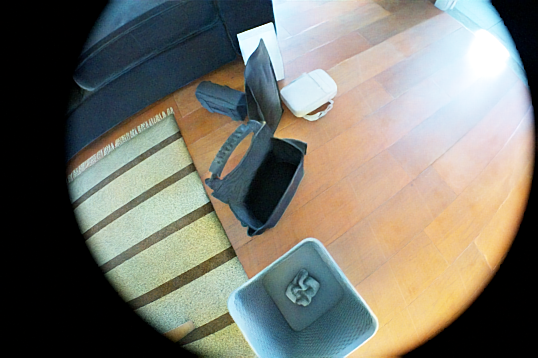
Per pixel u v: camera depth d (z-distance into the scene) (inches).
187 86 35.21
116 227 25.25
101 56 20.20
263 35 27.46
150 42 22.82
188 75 30.35
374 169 27.93
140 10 20.96
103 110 25.74
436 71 34.87
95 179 28.25
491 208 24.81
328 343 15.11
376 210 25.71
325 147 29.50
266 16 29.38
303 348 16.49
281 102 30.36
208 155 29.60
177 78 29.61
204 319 20.82
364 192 26.70
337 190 26.93
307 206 26.22
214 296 21.93
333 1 44.14
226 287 22.36
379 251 23.69
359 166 28.16
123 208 26.39
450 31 39.57
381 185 26.99
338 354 12.74
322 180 27.53
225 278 22.77
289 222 25.49
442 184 26.66
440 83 33.72
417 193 26.34
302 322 20.71
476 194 25.77
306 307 21.36
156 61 25.66
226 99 28.48
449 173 27.21
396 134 29.98
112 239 24.53
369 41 38.27
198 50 28.16
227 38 29.36
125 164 29.18
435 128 30.17
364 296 21.71
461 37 38.82
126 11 21.07
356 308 17.47
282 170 28.17
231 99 28.37
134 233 24.96
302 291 21.88
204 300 21.73
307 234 24.84
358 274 22.75
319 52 37.37
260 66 20.85
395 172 27.64
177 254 23.92
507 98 32.23
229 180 17.80
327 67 35.78
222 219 25.84
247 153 18.69
